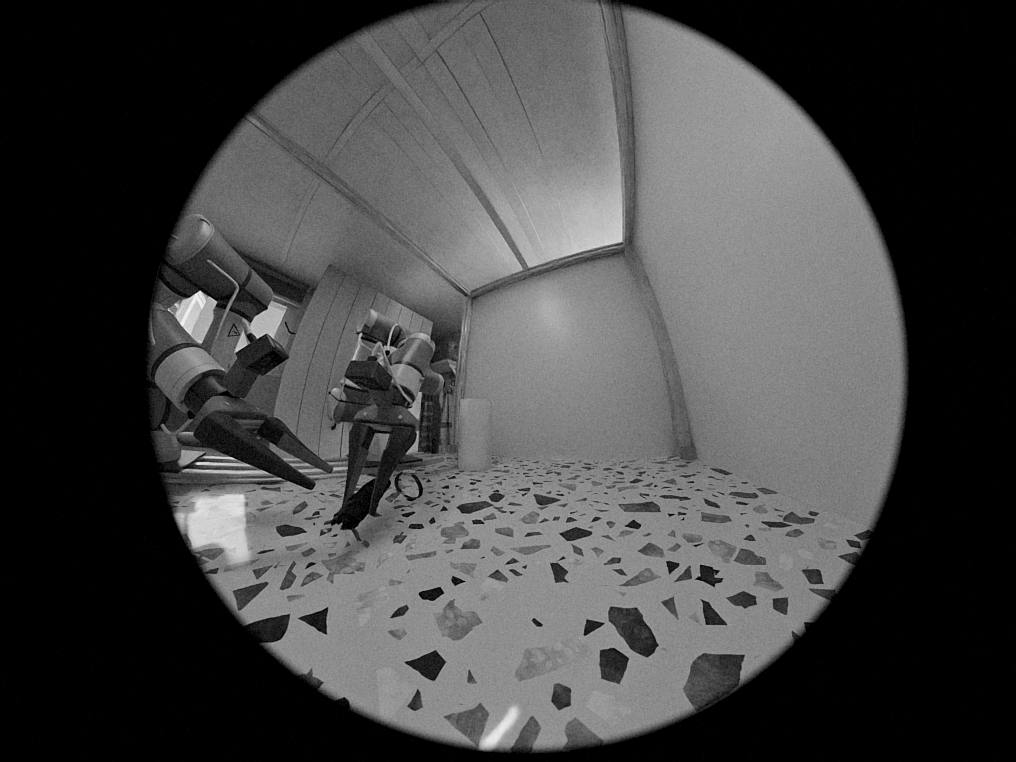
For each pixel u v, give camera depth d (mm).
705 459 352
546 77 269
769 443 161
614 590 92
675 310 461
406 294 1226
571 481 390
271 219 392
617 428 586
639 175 380
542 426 703
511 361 844
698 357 376
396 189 613
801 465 102
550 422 694
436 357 1580
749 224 137
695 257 294
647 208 427
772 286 135
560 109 374
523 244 1159
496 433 781
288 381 492
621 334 660
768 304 149
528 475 457
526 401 760
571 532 188
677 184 248
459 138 506
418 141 463
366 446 192
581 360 705
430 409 1573
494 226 984
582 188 696
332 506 175
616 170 561
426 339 328
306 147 267
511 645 55
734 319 227
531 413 737
